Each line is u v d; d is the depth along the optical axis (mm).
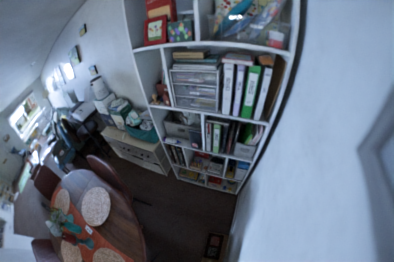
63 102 2307
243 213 933
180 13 611
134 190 1568
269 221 418
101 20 661
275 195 456
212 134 948
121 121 1367
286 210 325
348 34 76
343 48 114
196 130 987
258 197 684
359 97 102
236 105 644
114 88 1305
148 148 1301
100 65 1092
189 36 456
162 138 1106
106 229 603
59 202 631
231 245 897
